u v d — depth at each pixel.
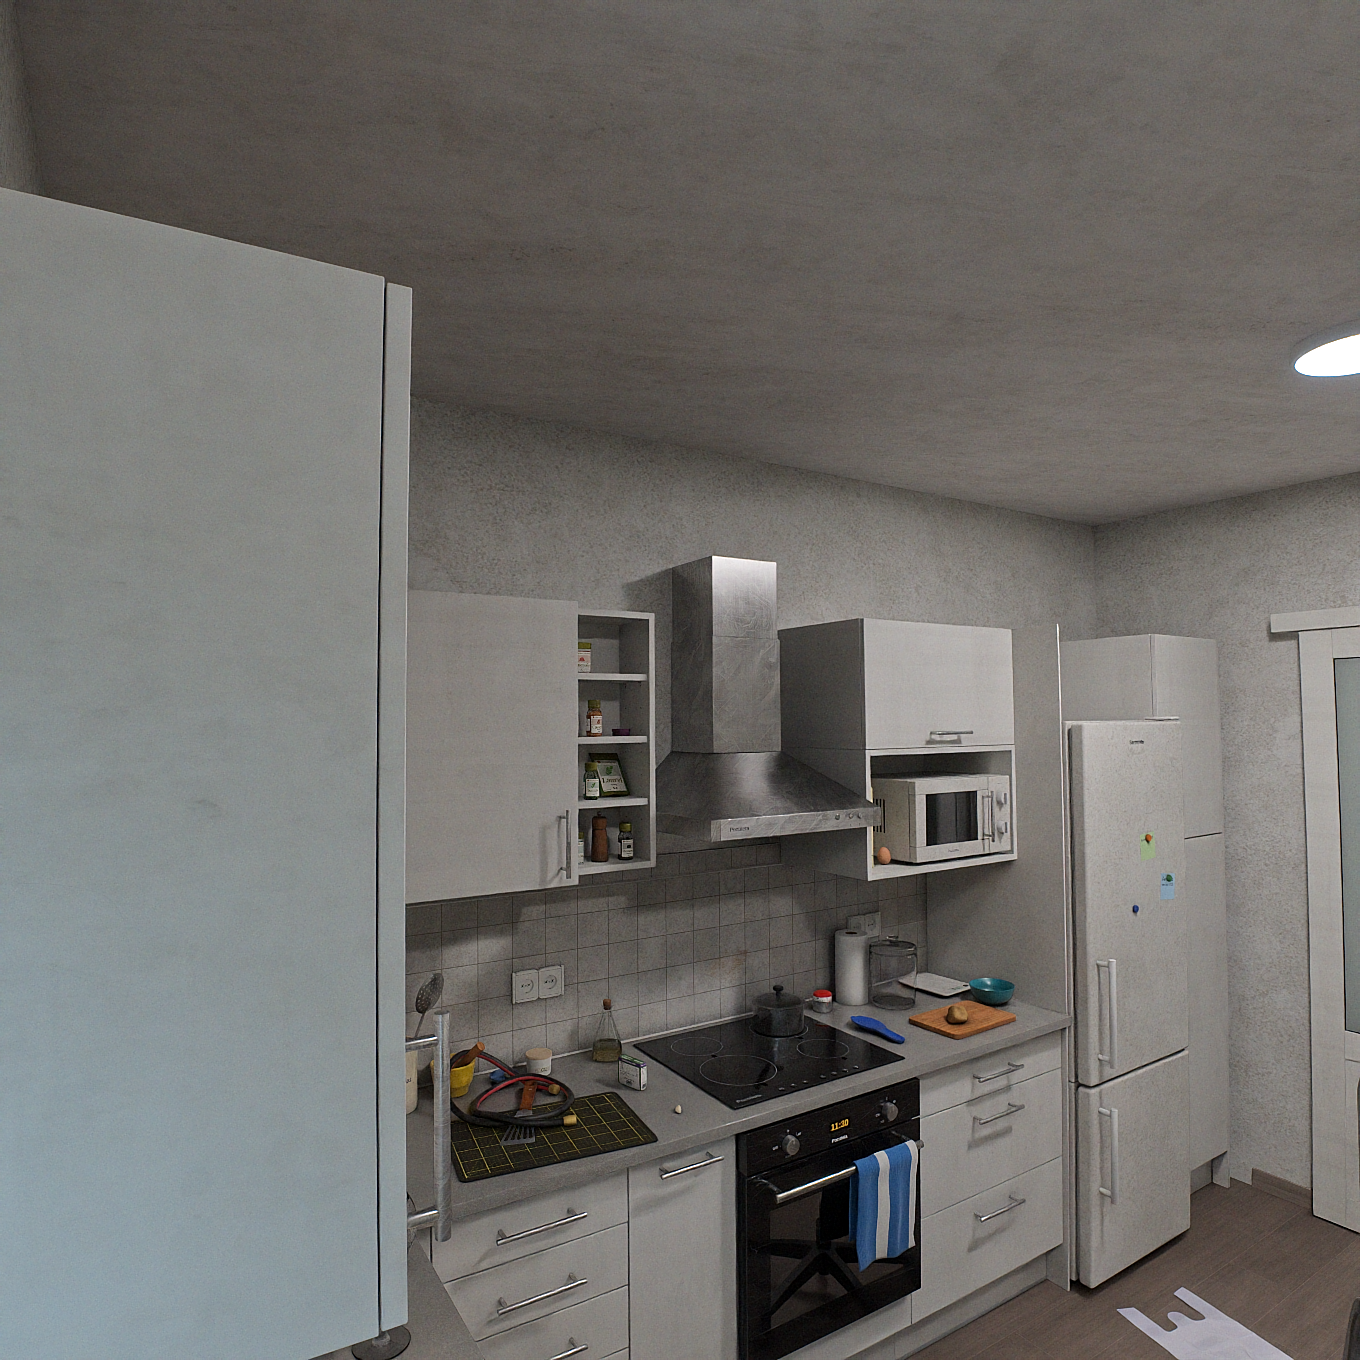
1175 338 2.023
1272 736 3.350
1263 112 1.246
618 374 2.238
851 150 1.350
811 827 2.419
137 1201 0.498
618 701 2.639
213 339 0.543
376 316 0.599
